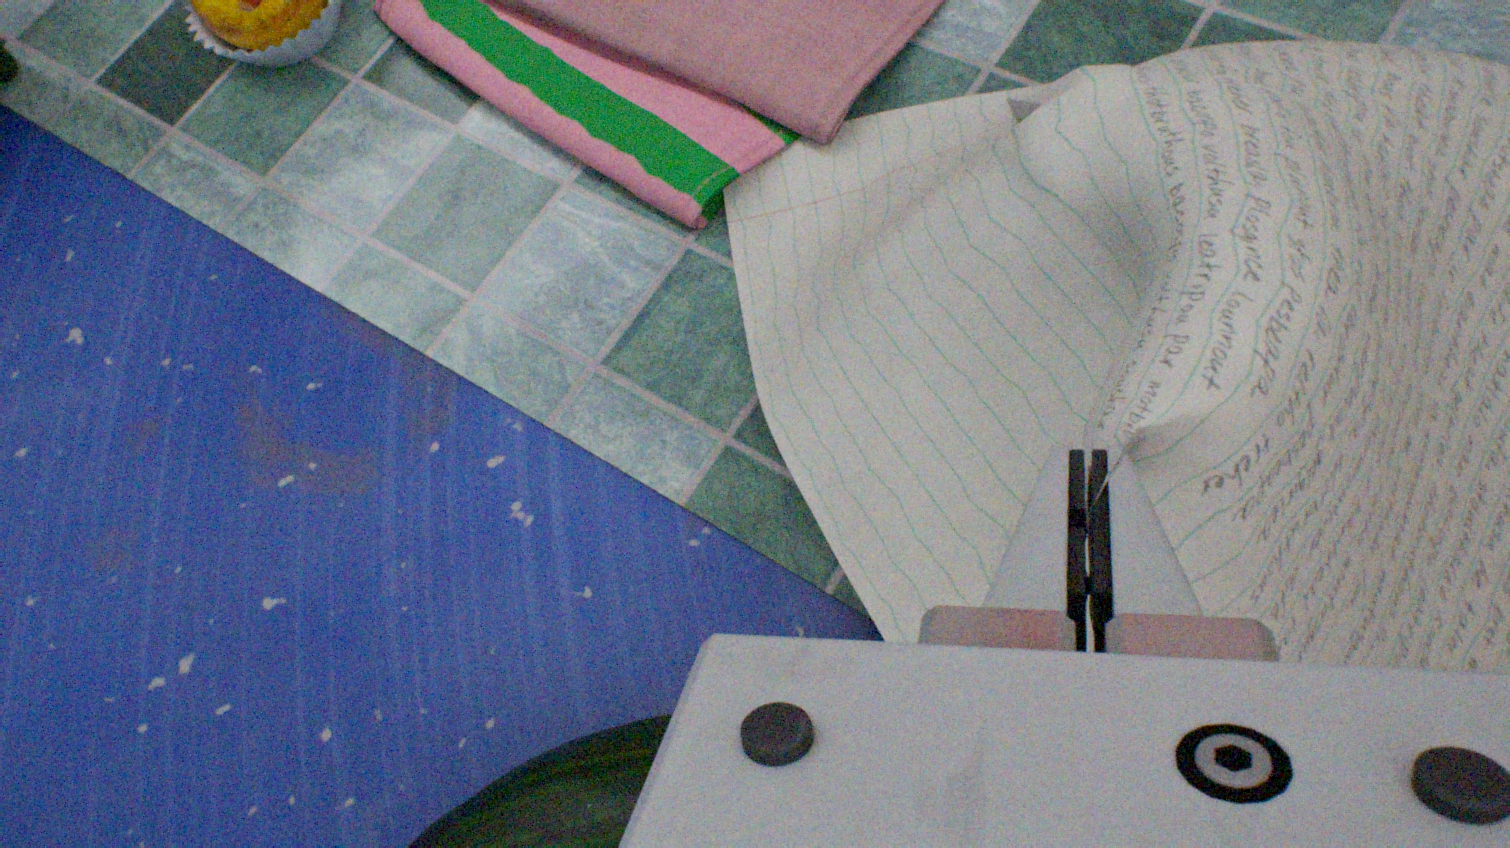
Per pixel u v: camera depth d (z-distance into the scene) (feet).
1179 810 0.292
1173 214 0.650
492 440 1.010
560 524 0.965
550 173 1.119
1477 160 0.770
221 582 0.999
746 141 1.063
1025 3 1.102
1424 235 0.738
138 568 1.019
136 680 0.974
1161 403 0.557
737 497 0.942
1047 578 0.449
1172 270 0.621
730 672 0.359
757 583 0.912
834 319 0.883
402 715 0.919
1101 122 0.723
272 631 0.971
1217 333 0.573
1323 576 0.633
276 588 0.987
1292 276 0.593
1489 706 0.308
